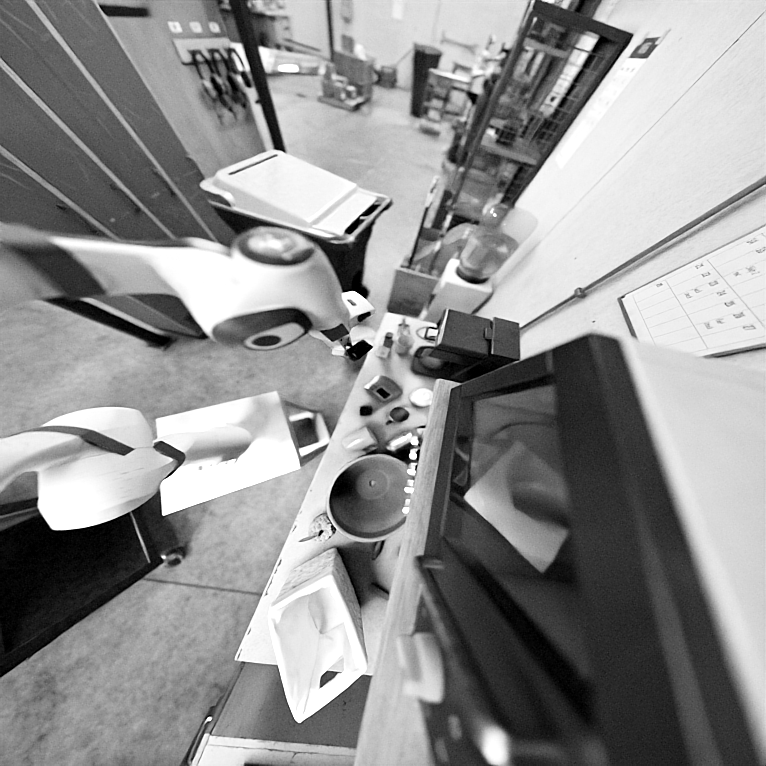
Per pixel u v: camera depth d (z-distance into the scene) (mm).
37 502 802
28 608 856
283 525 1256
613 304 490
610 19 1063
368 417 772
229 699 613
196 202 1296
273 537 1223
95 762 822
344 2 6188
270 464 631
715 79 455
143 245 189
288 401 831
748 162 353
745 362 281
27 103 707
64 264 157
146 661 951
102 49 803
